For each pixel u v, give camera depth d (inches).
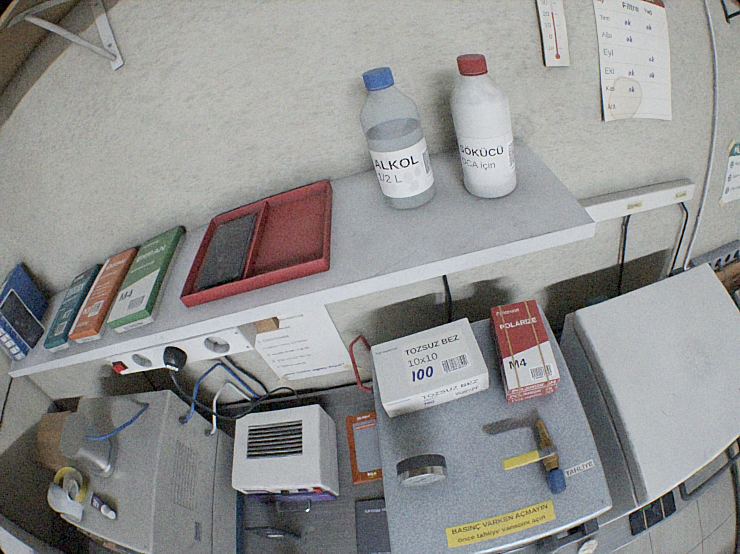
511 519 16.83
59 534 28.75
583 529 17.20
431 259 16.48
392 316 33.54
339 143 22.24
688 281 23.56
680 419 16.82
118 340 18.68
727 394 15.74
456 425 22.23
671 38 15.24
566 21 16.36
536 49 18.06
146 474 23.58
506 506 17.53
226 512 30.60
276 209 23.02
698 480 20.92
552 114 21.29
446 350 23.85
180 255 23.06
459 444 21.26
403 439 22.51
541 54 18.28
